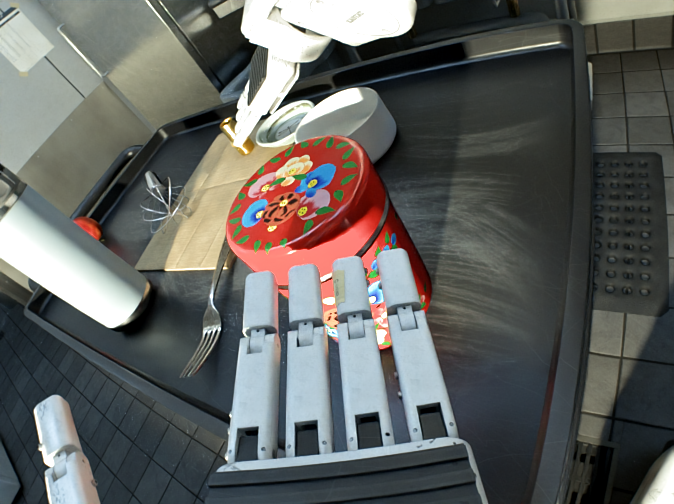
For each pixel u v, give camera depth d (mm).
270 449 122
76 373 2047
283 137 545
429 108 441
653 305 885
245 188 260
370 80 548
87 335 521
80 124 1813
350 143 231
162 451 1410
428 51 476
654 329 863
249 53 1743
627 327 904
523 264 272
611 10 1358
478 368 245
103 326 512
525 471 196
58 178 1755
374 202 216
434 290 297
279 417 295
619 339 898
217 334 381
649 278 928
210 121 771
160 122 2030
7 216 338
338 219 199
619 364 866
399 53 501
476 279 284
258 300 167
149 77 1731
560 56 385
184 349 398
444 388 126
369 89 434
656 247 959
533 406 215
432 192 359
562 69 371
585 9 1411
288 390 136
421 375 130
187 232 536
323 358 144
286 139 509
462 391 241
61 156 1756
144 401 1628
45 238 370
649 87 1290
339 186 210
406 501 91
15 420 2113
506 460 205
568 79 359
